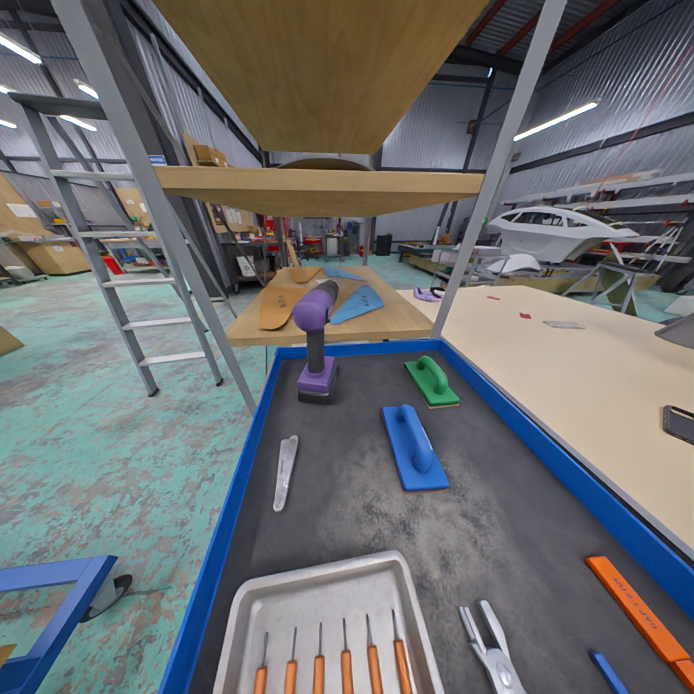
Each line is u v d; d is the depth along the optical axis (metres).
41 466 1.049
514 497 0.254
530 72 0.303
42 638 0.494
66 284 4.377
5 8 4.712
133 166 0.320
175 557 0.760
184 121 2.715
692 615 0.176
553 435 0.469
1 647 0.409
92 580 0.576
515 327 0.949
